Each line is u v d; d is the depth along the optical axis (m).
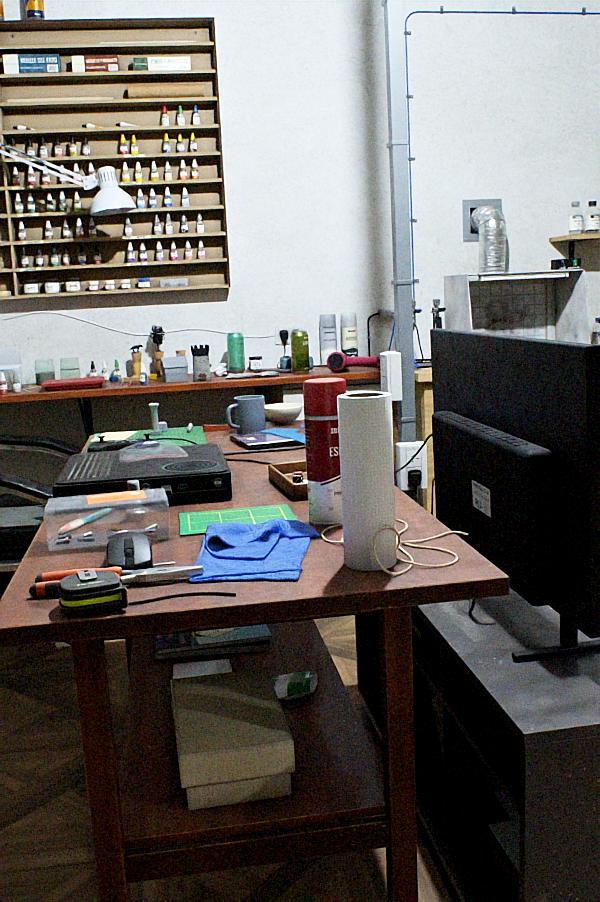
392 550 1.097
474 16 3.369
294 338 3.121
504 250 3.402
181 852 1.374
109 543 1.161
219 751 1.431
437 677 1.795
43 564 1.184
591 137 3.521
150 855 1.367
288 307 3.448
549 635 1.450
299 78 3.309
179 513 1.419
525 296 3.386
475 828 1.646
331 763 1.574
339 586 1.037
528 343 1.384
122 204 2.975
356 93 3.350
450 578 1.044
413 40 3.349
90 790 1.321
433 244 3.495
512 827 1.531
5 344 3.307
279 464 1.659
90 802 1.324
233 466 1.805
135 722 1.766
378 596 1.018
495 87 3.428
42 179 3.223
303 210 3.394
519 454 1.351
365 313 3.500
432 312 3.197
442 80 3.392
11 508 2.727
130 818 1.433
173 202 3.310
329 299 3.468
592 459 1.221
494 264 3.394
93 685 1.294
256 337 3.444
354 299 3.483
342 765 1.565
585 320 3.167
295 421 2.397
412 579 1.048
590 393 1.204
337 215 3.418
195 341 3.415
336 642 2.717
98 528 1.361
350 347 3.433
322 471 1.293
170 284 3.319
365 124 3.375
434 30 3.355
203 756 1.426
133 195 3.283
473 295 3.354
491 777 1.756
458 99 3.414
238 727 1.504
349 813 1.429
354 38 3.315
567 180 3.536
